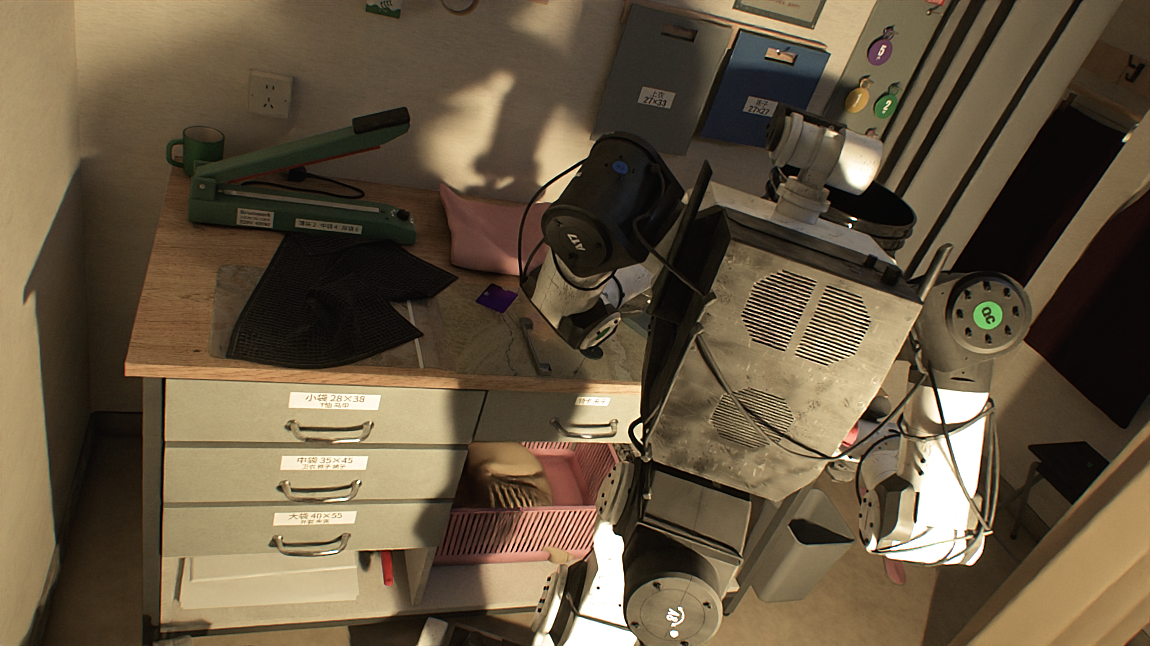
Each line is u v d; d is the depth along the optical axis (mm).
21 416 1379
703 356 819
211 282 1422
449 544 1990
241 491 1446
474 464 2113
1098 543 1725
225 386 1301
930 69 2083
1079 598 1750
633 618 913
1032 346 2926
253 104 1699
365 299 1493
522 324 1576
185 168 1678
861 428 1234
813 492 2356
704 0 1874
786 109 943
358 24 1694
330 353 1348
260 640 1790
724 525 949
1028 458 2979
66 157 1567
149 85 1653
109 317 1936
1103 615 1795
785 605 2324
